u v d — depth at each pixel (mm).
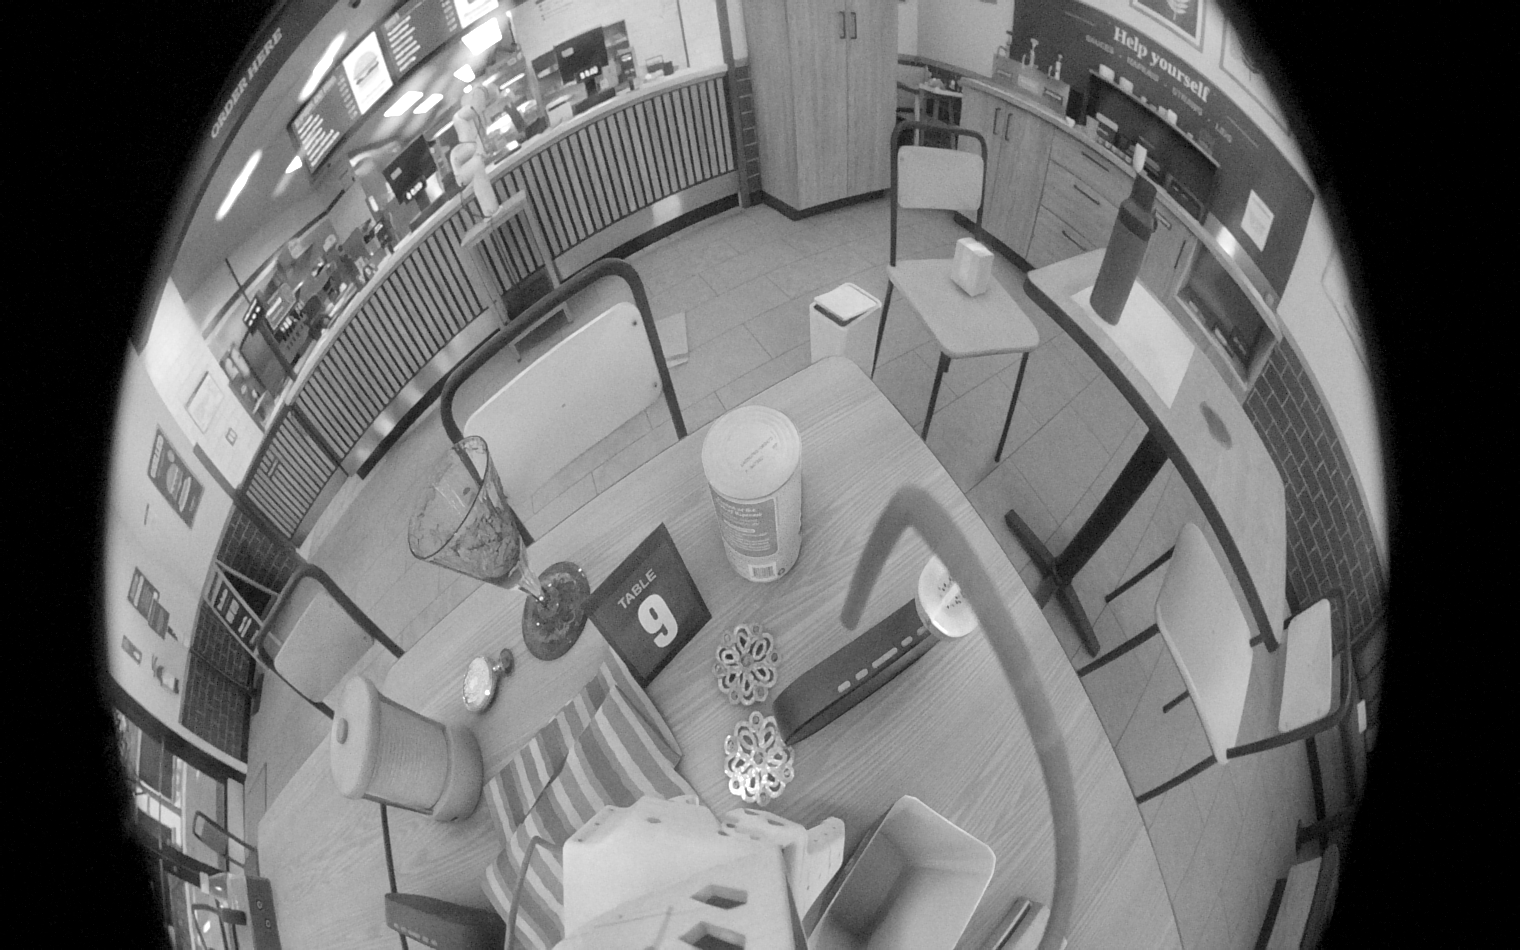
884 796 259
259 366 1492
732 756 283
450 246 1533
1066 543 1072
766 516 270
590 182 1797
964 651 291
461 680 344
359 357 1475
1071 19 622
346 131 1046
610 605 269
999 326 882
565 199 1786
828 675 235
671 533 377
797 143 1736
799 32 1238
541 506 1453
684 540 371
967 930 206
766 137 1928
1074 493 1141
